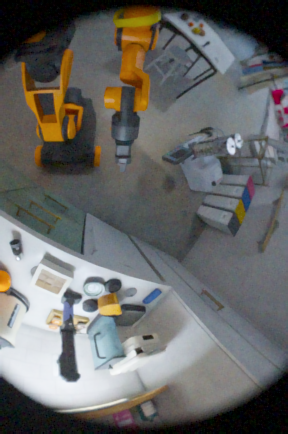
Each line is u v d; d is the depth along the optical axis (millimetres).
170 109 1219
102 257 583
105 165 1161
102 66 742
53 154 783
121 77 221
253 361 218
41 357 263
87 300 464
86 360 392
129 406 147
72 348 220
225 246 1624
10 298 272
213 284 1467
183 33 331
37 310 378
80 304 465
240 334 446
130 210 1417
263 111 2278
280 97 2220
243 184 1380
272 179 1354
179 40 793
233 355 251
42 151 721
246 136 2032
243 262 1298
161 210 1591
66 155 832
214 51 451
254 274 1106
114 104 242
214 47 430
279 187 1220
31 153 815
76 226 707
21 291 329
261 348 317
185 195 1687
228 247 1578
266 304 805
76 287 434
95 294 464
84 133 849
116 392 265
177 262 1729
